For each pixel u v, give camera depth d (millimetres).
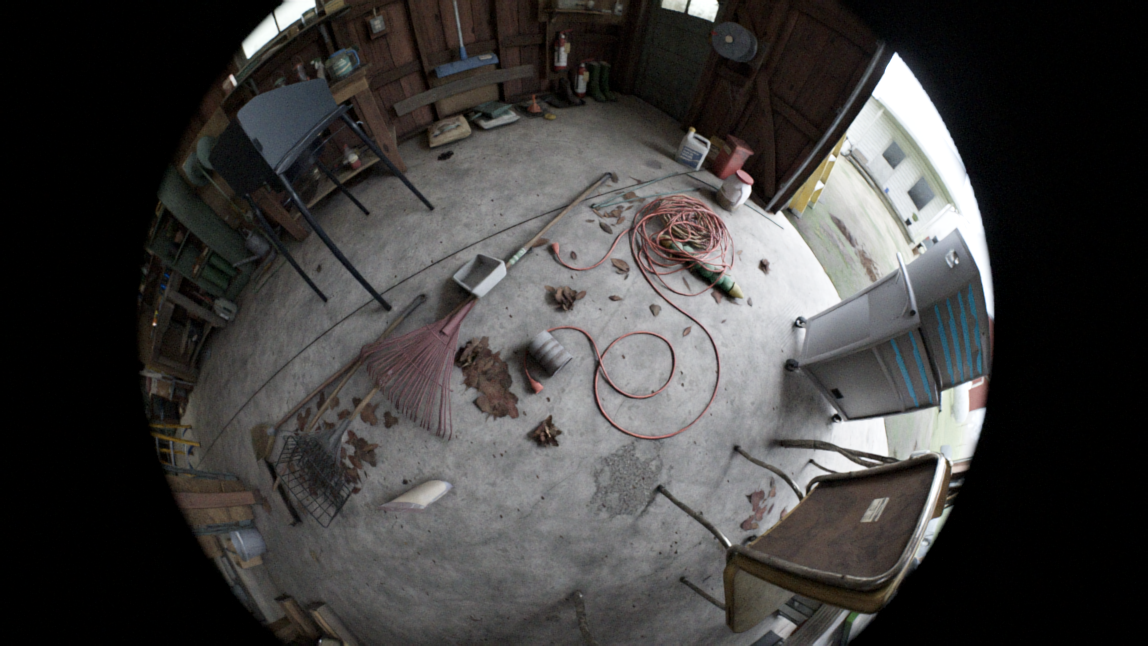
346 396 807
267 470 518
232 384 687
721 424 842
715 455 799
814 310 1056
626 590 593
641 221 1101
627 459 798
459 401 844
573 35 1170
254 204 354
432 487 647
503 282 1012
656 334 953
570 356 840
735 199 1146
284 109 191
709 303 1022
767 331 990
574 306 988
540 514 718
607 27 1157
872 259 1397
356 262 1034
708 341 960
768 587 245
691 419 850
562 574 626
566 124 1495
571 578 619
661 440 823
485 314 962
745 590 258
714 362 930
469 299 882
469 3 630
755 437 819
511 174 1254
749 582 266
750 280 1084
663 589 585
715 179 1367
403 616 431
